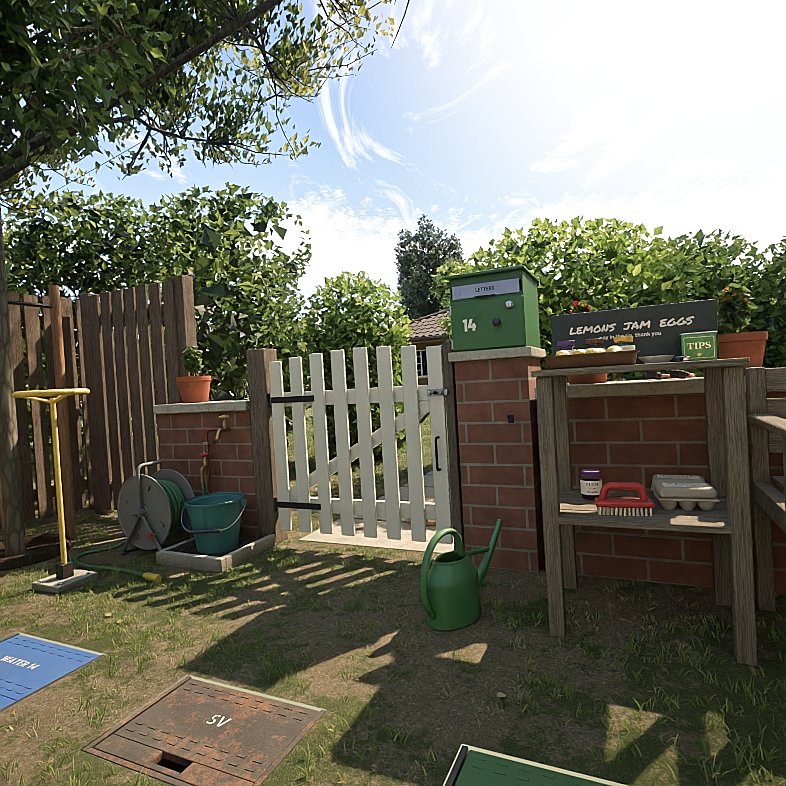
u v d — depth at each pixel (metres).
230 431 2.736
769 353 4.526
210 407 2.748
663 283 3.521
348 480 2.467
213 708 1.309
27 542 2.891
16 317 3.269
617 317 1.820
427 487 3.825
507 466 2.102
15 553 2.678
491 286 2.083
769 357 4.678
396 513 2.367
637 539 1.928
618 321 1.819
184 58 4.136
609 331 1.833
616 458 1.947
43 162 6.008
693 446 1.839
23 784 1.070
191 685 1.419
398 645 1.562
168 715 1.292
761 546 1.641
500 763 1.064
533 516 2.067
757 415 1.577
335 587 1.990
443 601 1.631
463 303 2.131
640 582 1.904
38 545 2.853
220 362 4.976
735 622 1.366
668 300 3.657
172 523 2.596
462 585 1.649
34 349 3.360
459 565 1.674
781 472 1.734
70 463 2.973
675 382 1.828
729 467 1.355
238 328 5.183
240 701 1.332
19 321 3.284
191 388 2.896
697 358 1.629
